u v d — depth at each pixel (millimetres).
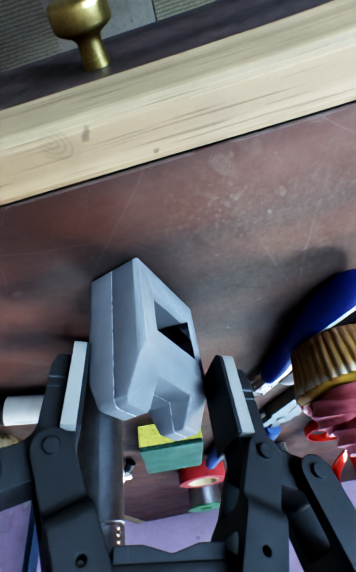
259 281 178
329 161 130
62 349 199
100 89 118
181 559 87
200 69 107
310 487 109
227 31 172
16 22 488
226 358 146
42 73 205
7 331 180
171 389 135
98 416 167
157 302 151
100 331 134
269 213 145
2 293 158
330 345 176
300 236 157
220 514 115
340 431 167
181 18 211
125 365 118
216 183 130
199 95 105
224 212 141
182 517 747
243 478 107
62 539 78
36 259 146
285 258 167
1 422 220
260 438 118
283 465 117
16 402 223
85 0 158
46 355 202
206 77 103
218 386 141
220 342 218
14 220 130
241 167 126
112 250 148
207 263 162
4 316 170
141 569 82
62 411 108
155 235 145
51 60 221
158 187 128
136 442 342
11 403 223
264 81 104
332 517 103
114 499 146
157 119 108
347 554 96
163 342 132
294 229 153
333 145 125
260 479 106
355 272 170
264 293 186
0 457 92
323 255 169
